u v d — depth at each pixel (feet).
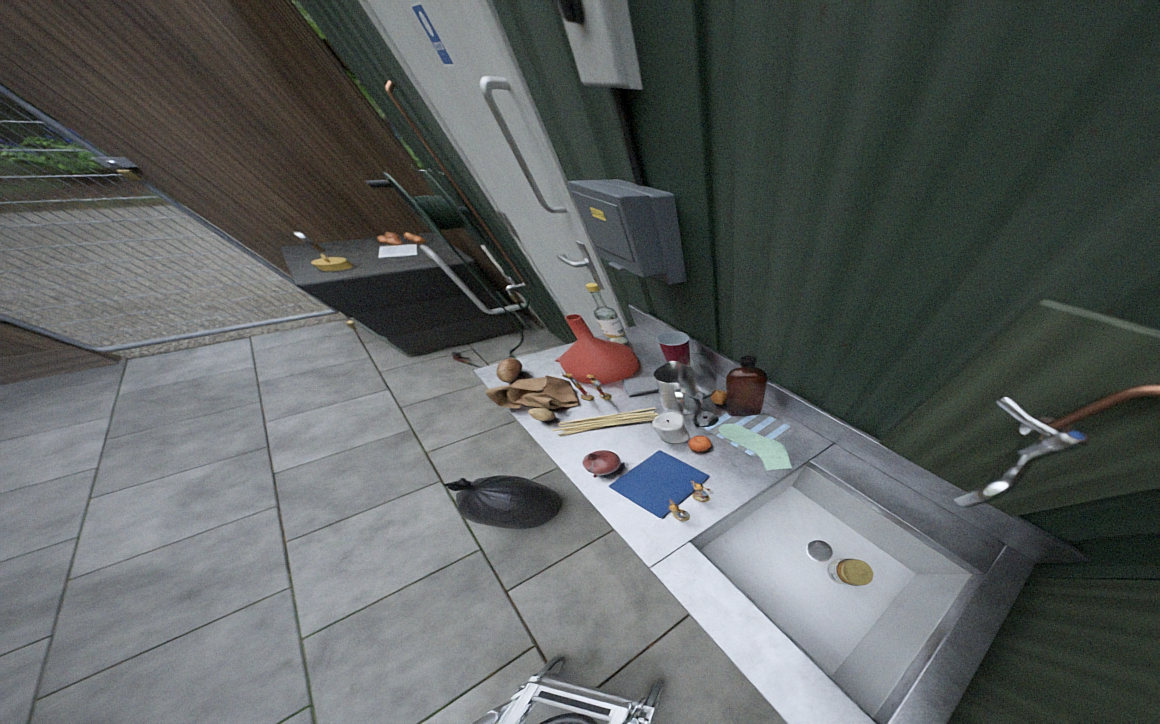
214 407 5.456
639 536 1.667
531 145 2.282
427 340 6.674
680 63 1.144
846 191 1.078
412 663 3.183
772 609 2.034
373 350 6.877
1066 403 1.034
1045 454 0.944
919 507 1.892
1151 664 1.068
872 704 1.354
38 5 3.793
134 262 9.285
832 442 2.233
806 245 1.328
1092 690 1.122
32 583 3.483
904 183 0.980
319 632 3.319
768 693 1.244
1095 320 0.843
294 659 3.154
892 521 1.909
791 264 1.488
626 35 1.179
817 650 1.891
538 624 3.478
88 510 4.084
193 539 3.904
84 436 4.885
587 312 4.409
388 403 5.759
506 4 1.498
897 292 1.208
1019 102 0.710
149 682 2.977
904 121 0.881
